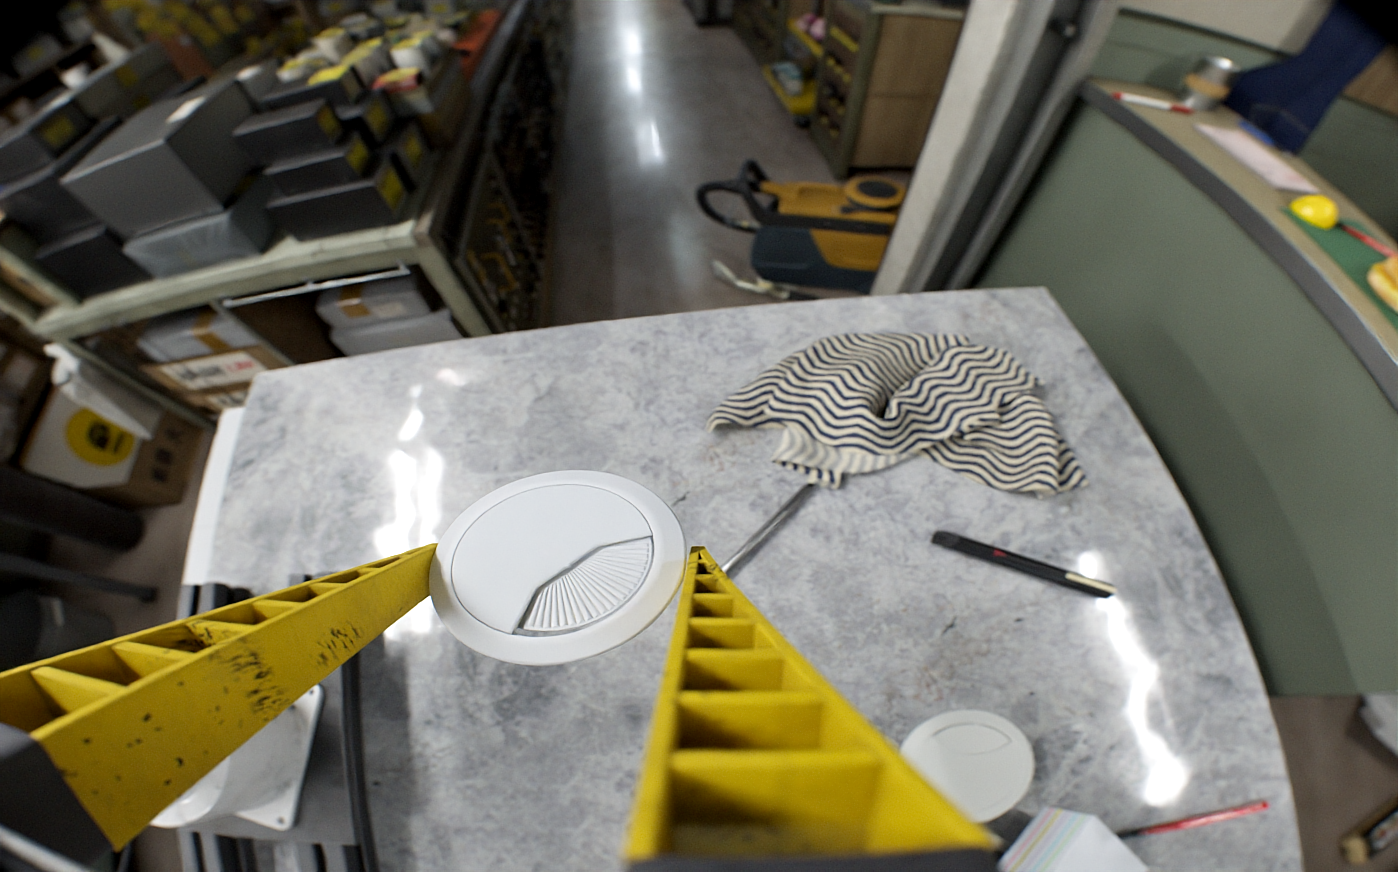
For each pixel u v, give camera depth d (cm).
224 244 66.5
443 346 53.0
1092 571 40.5
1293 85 58.9
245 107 63.8
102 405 89.9
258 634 8.7
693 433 47.3
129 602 115.6
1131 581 39.9
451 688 37.0
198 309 90.7
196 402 105.1
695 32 291.9
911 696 36.4
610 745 35.1
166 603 115.9
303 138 57.8
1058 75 64.9
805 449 45.2
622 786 33.7
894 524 42.9
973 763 31.6
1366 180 83.0
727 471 45.5
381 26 113.7
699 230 178.2
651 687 37.1
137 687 6.0
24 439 118.1
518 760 34.5
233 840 28.9
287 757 28.4
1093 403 48.5
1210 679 35.5
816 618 39.4
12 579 97.8
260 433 48.3
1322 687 48.3
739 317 54.0
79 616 101.9
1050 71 65.7
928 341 50.4
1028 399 45.8
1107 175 72.6
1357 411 44.2
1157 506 43.1
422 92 71.8
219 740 7.2
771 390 48.0
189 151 54.4
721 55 266.4
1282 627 55.6
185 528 126.5
